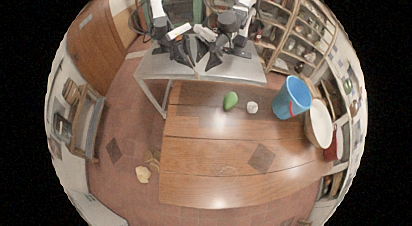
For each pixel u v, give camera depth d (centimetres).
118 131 119.5
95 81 110.1
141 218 75.3
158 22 28.7
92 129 86.9
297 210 73.7
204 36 28.9
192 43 69.8
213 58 38.2
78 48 45.0
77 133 80.0
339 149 29.2
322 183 78.9
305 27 82.6
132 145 114.0
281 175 36.9
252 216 83.0
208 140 43.4
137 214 77.1
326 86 110.2
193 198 34.1
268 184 35.8
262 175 37.6
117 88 147.1
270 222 74.5
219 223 81.2
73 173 42.0
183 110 48.1
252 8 36.6
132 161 106.3
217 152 41.6
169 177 37.0
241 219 82.4
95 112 96.0
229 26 27.3
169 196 33.8
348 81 42.5
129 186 92.9
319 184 83.5
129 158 107.3
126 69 164.2
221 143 43.0
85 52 66.4
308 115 37.1
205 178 37.5
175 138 43.3
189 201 33.5
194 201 33.6
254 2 31.1
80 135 87.2
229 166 39.5
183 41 35.3
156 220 77.9
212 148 42.2
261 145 42.7
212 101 50.2
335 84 98.3
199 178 37.5
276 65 149.4
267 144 42.8
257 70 60.8
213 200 33.9
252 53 67.7
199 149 41.9
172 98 50.4
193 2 69.0
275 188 34.7
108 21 84.7
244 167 39.2
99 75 116.7
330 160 31.0
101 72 119.9
